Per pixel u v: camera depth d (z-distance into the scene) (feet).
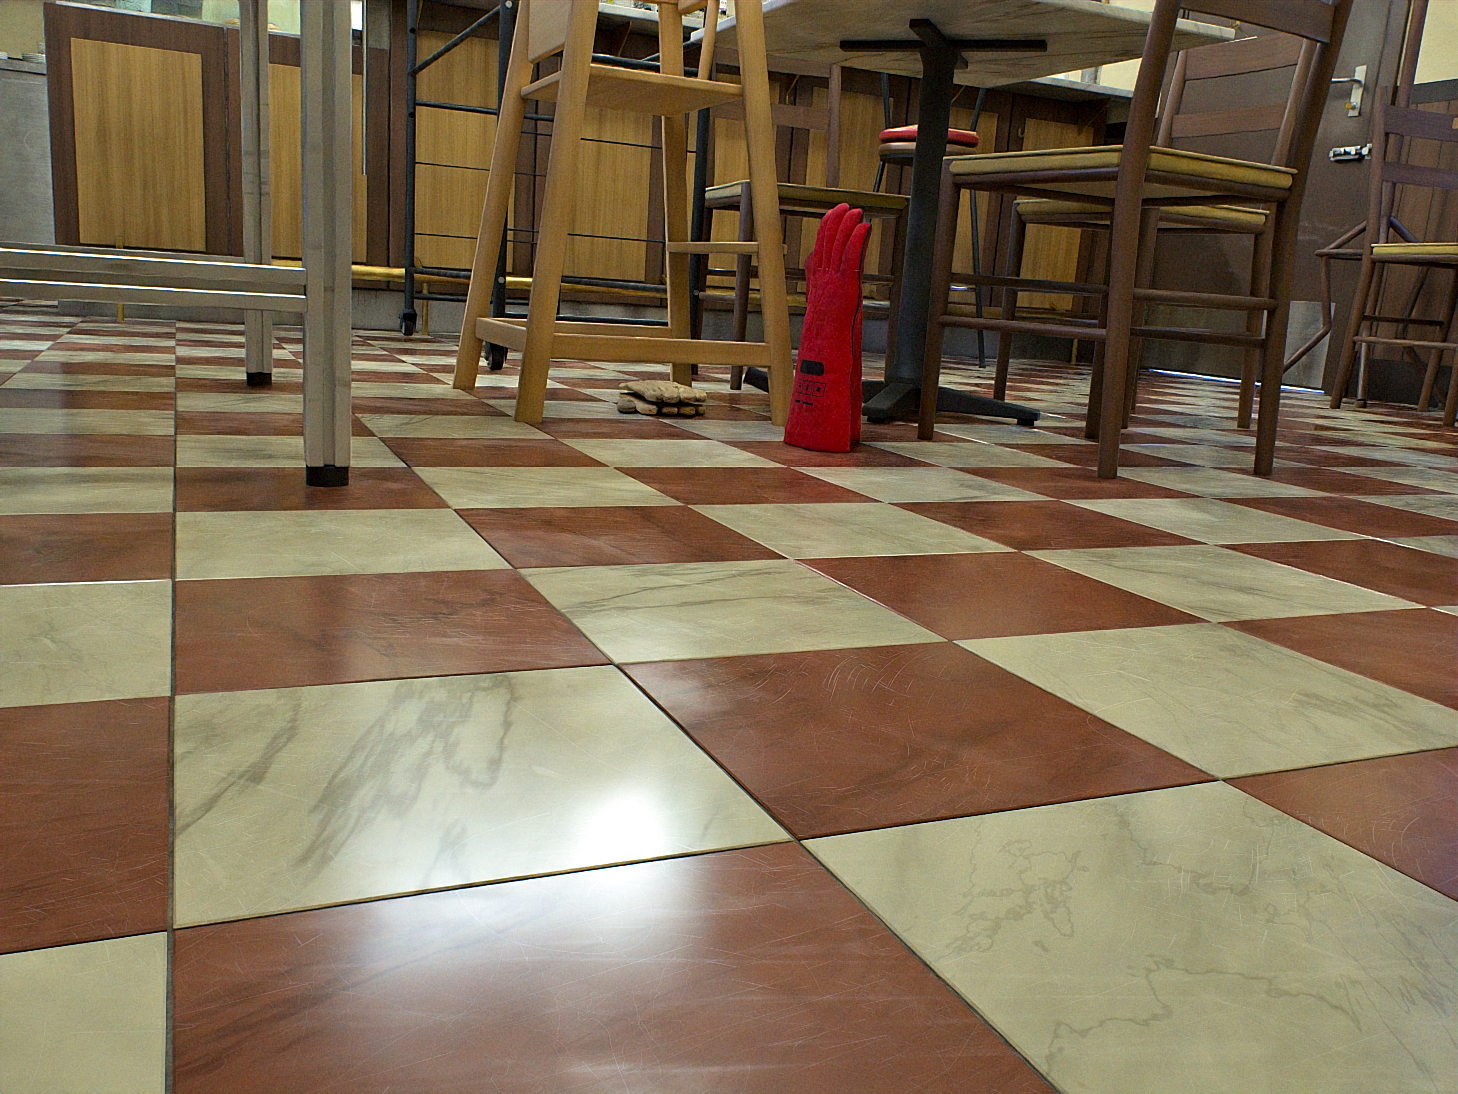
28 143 16.424
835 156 10.155
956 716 2.316
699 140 9.412
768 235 6.716
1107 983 1.436
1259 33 14.443
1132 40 7.281
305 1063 1.197
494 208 7.434
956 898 1.614
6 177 16.407
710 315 15.113
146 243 12.359
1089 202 6.926
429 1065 1.207
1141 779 2.069
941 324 6.557
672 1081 1.207
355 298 13.368
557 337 6.298
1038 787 2.004
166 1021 1.255
